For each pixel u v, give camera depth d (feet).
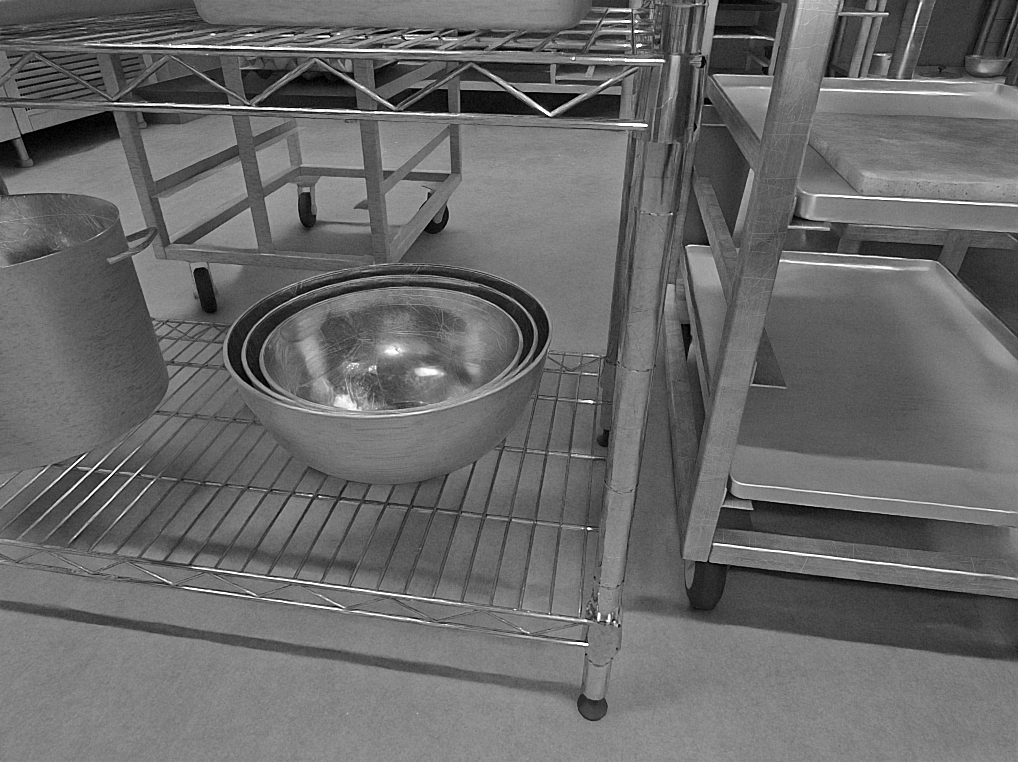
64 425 2.277
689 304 2.991
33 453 2.262
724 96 2.643
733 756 1.926
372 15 1.442
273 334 2.282
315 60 1.127
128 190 6.696
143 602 2.378
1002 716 2.032
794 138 1.366
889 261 3.409
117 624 2.298
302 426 1.838
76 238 2.699
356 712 2.034
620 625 1.783
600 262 5.137
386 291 2.606
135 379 2.465
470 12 1.408
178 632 2.272
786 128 1.359
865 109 2.635
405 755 1.924
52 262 2.078
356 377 2.606
